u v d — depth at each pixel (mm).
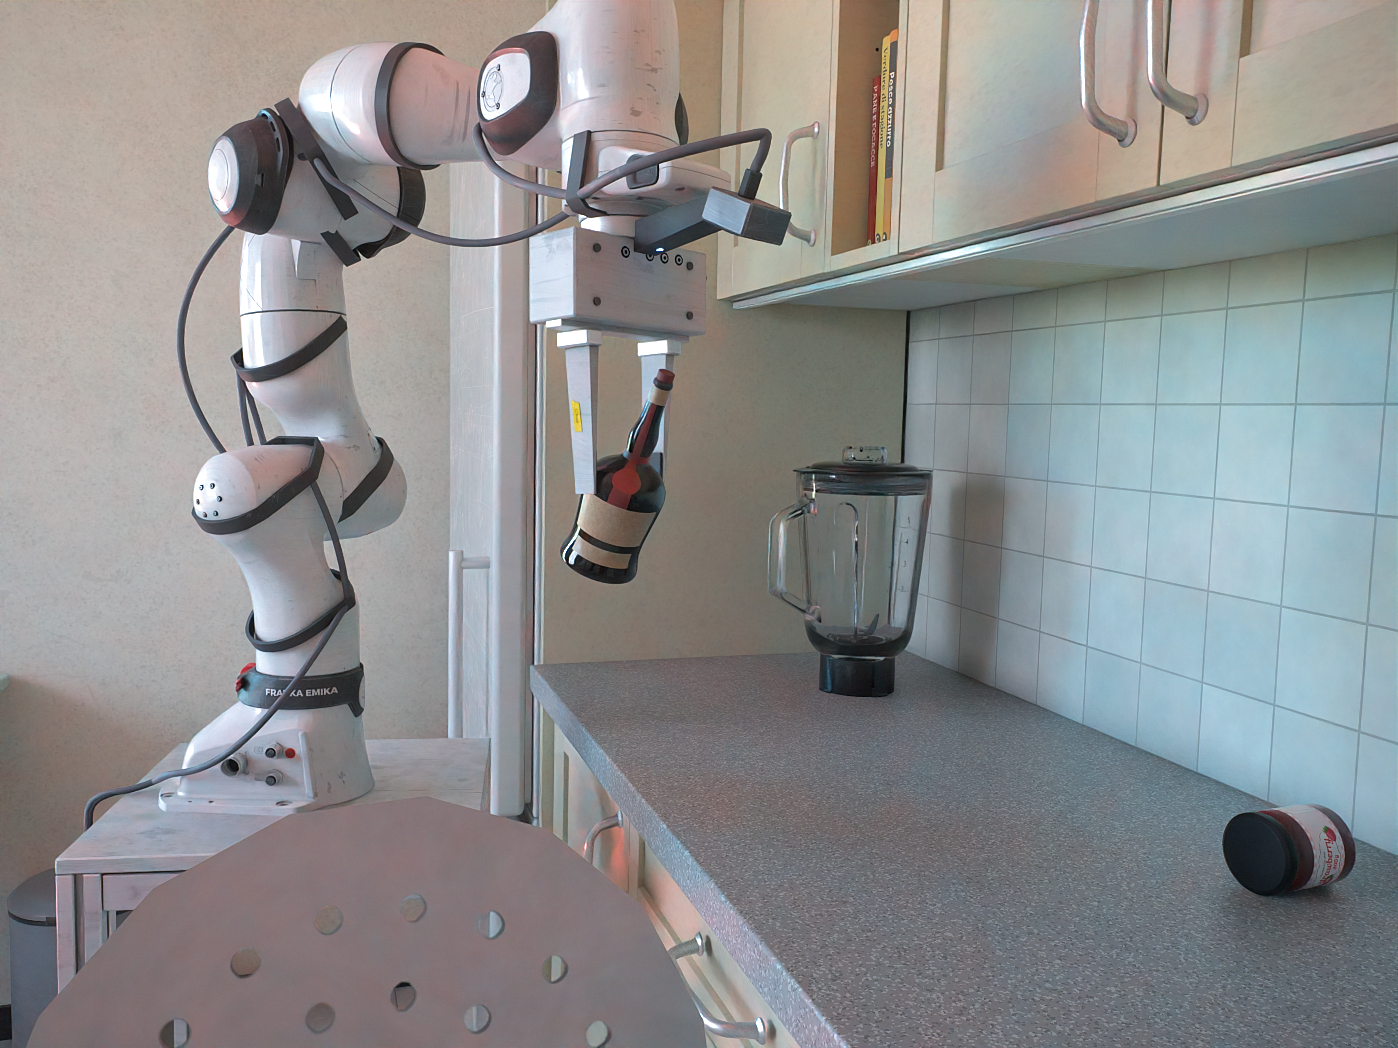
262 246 1244
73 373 2329
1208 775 1278
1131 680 1395
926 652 1859
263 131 1137
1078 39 872
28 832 2387
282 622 1263
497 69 900
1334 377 1117
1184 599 1309
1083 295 1474
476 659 1959
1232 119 791
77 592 2370
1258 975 826
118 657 2405
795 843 1053
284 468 1222
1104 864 1022
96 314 2331
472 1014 1189
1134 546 1387
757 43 1642
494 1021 191
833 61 1386
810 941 859
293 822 188
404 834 194
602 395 1758
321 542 1265
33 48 2255
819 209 1428
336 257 1266
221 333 2403
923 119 1185
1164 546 1338
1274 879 948
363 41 2430
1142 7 875
